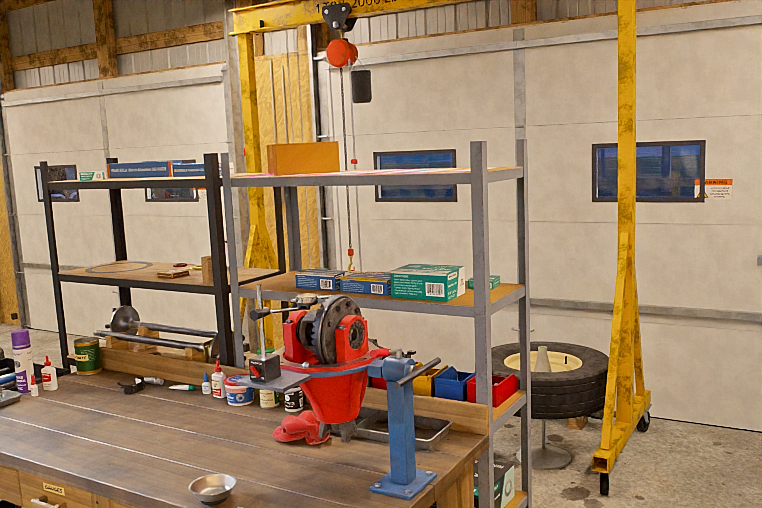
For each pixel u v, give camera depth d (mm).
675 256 4326
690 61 4120
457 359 5175
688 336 4358
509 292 2382
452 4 4992
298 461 2067
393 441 1868
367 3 4312
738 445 4086
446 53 4818
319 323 1847
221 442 2226
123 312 3424
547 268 4738
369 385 2669
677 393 4441
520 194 2472
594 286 4600
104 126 6645
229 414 2461
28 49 7338
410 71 5014
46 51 7138
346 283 2495
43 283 7474
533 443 4255
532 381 3634
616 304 3667
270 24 4687
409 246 5230
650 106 4267
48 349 6845
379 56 5116
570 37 4398
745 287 4157
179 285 2820
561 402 3630
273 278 2837
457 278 2344
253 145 4869
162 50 6408
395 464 1876
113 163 3222
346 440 1988
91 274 3132
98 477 2014
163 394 2695
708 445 4107
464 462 2050
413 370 1826
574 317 4697
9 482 2319
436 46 4888
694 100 4142
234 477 1886
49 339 7226
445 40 4849
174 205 6349
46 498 2218
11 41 7453
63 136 6960
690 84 4139
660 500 3516
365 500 1821
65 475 2065
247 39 4772
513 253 4840
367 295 2436
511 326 4928
